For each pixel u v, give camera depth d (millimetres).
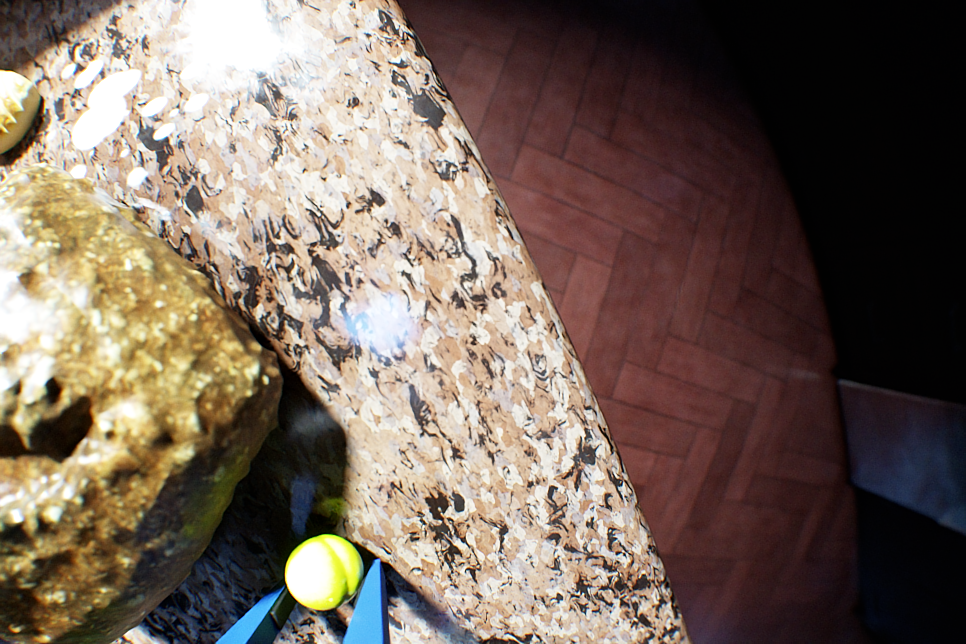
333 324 150
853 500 1467
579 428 170
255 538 149
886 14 609
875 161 841
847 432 1336
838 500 1440
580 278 1133
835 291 1175
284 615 125
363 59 143
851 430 1311
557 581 174
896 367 1026
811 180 1079
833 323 1316
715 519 1295
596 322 1150
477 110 1050
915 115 675
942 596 984
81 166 124
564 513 172
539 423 166
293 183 143
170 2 125
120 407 80
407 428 157
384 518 158
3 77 102
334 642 158
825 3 729
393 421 156
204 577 146
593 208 1126
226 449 102
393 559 160
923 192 745
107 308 82
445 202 154
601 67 1101
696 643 1352
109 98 124
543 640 177
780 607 1437
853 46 731
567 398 168
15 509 61
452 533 164
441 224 154
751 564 1360
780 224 1255
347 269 149
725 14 1026
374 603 120
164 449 87
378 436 156
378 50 144
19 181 81
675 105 1152
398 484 158
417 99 149
